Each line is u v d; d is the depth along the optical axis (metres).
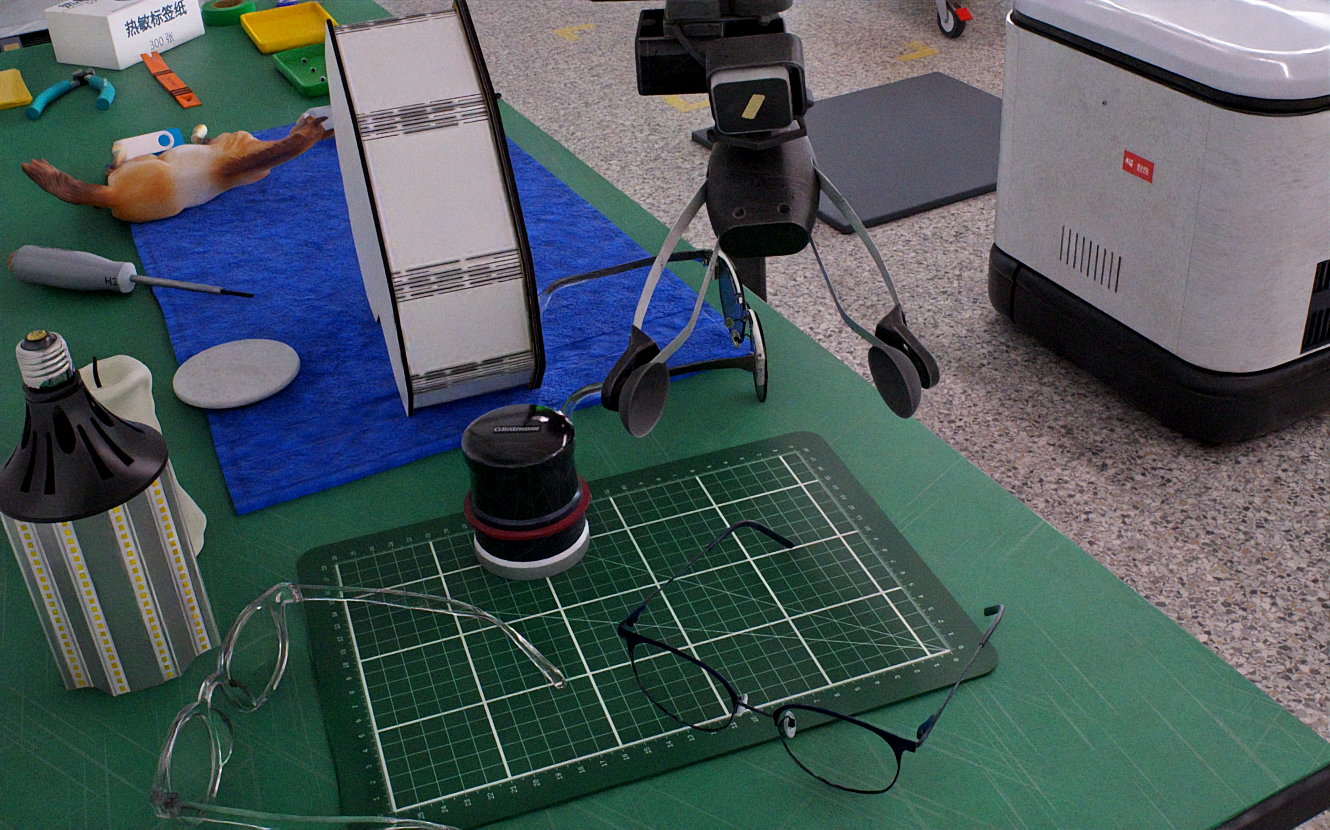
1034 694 0.635
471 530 0.760
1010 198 2.289
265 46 1.501
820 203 2.856
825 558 0.723
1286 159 1.818
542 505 0.703
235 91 1.411
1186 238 1.948
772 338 0.923
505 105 1.327
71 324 0.997
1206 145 1.864
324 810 0.599
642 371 0.710
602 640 0.679
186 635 0.678
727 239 0.791
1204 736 0.606
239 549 0.760
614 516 0.763
